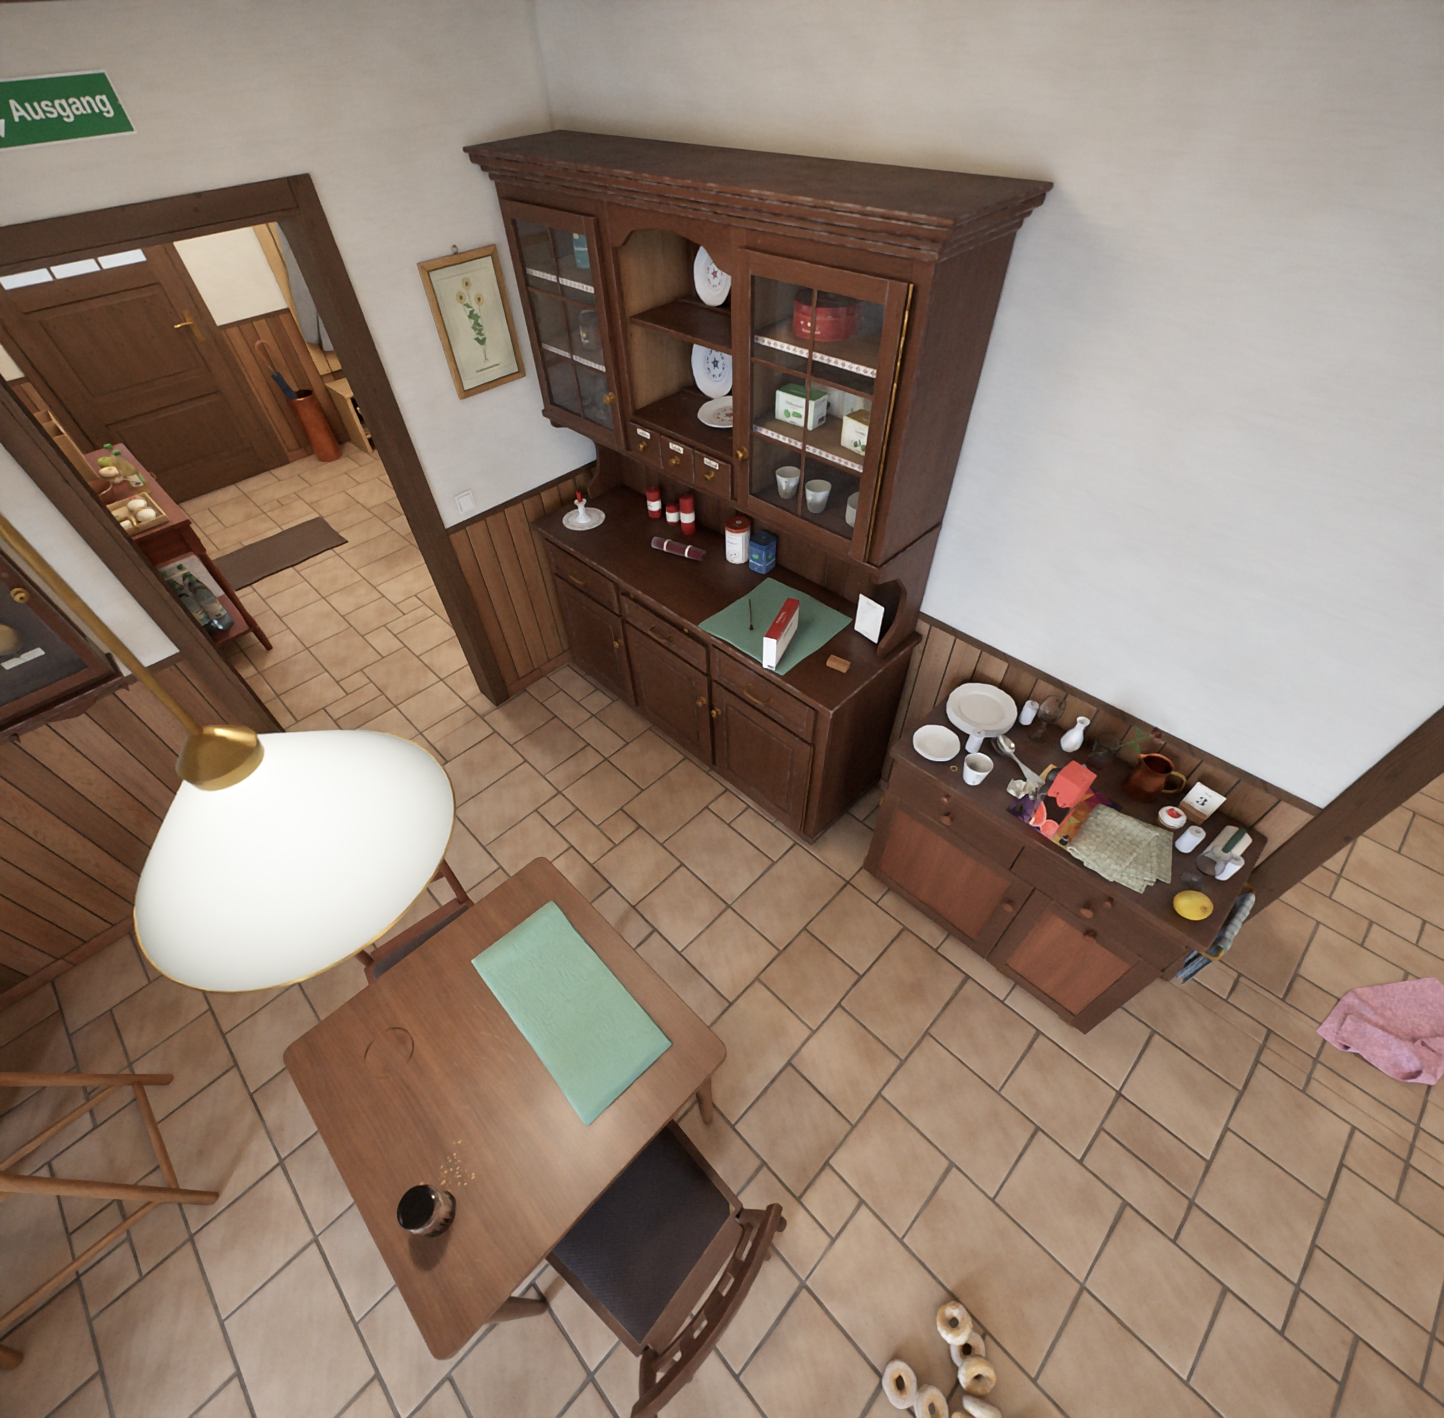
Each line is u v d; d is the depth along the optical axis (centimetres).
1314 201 112.1
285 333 491.2
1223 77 111.8
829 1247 190.8
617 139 198.1
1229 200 119.2
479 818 295.7
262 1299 188.3
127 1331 184.9
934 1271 186.1
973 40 132.2
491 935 177.9
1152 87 118.3
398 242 209.3
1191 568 156.9
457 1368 177.1
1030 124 133.1
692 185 152.0
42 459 177.4
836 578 240.2
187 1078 228.4
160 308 436.5
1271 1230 188.9
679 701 281.6
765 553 247.8
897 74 144.5
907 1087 217.1
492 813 297.2
